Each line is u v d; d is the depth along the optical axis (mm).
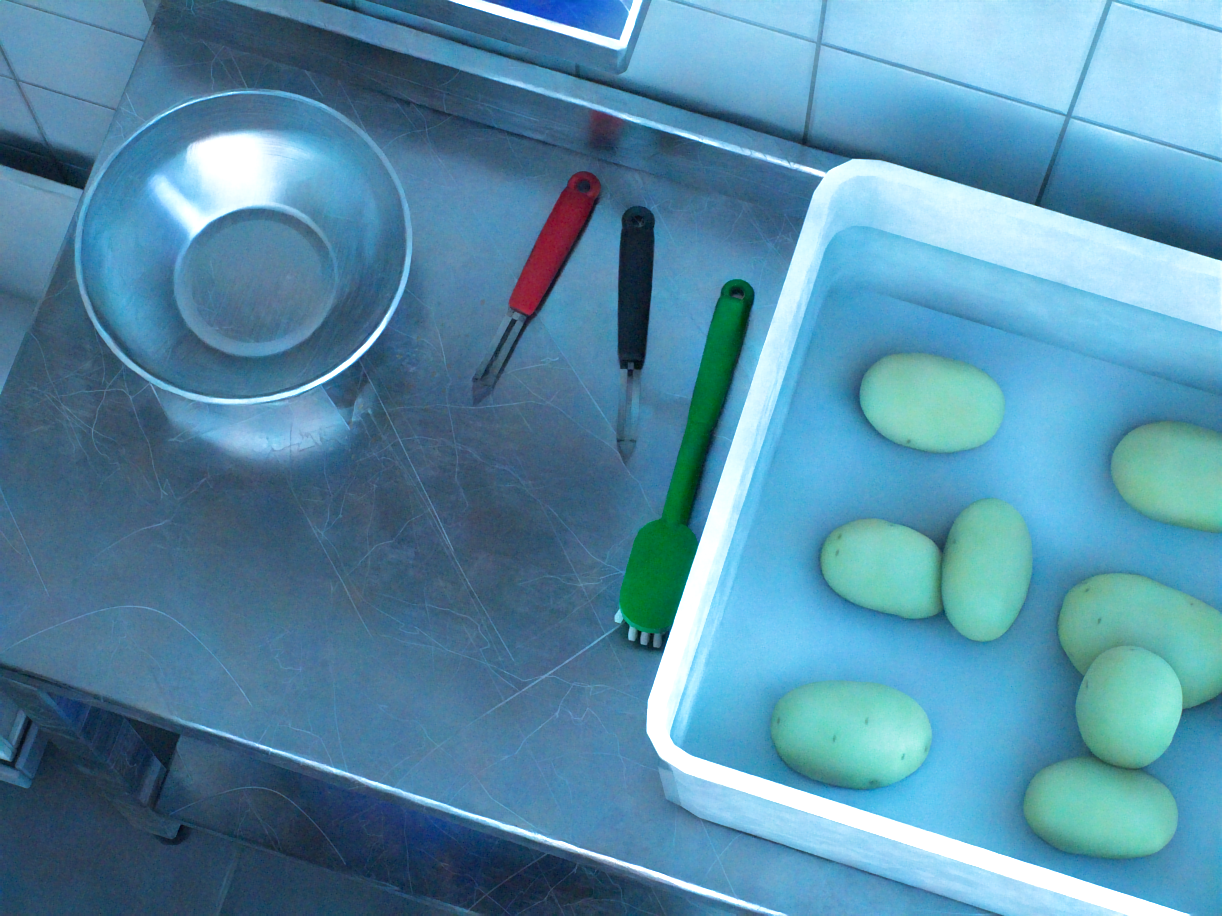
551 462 1795
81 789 2544
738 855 1720
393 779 1735
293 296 1828
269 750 1743
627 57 1183
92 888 2517
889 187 1644
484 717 1746
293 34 1823
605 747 1740
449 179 1852
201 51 1880
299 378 1771
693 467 1754
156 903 2513
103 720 2097
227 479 1793
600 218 1844
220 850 2527
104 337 1750
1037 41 1572
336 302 1823
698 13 1674
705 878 1716
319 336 1811
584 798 1731
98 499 1789
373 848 2326
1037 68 1602
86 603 1769
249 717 1747
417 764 1738
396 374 1813
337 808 2335
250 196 1842
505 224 1843
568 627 1763
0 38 2077
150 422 1804
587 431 1801
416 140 1861
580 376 1812
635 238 1823
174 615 1767
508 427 1802
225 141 1822
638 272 1816
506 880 2317
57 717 1993
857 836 1592
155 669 1757
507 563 1775
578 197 1833
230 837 2337
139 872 2521
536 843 1734
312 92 1871
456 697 1750
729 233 1840
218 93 1797
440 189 1850
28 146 2283
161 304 1814
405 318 1824
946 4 1566
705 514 1784
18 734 2393
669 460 1795
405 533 1781
